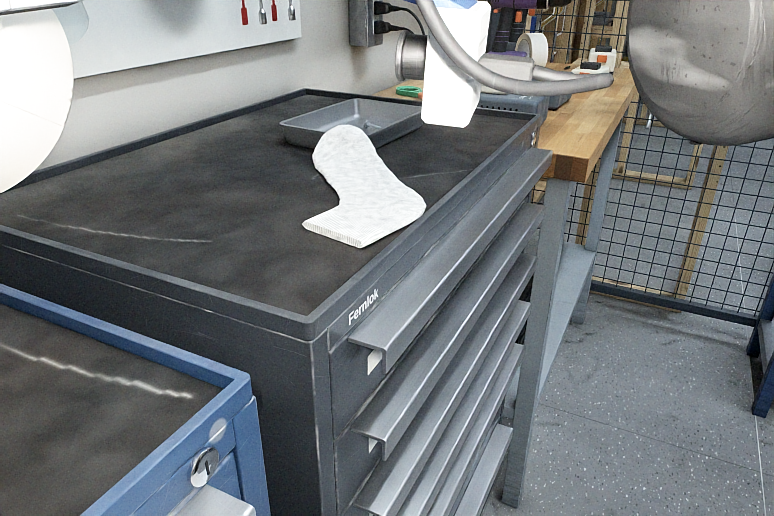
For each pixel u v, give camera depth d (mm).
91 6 694
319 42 1168
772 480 1488
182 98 876
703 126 247
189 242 524
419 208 579
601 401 1752
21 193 630
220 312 429
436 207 577
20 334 394
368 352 492
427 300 501
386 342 443
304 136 778
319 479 460
